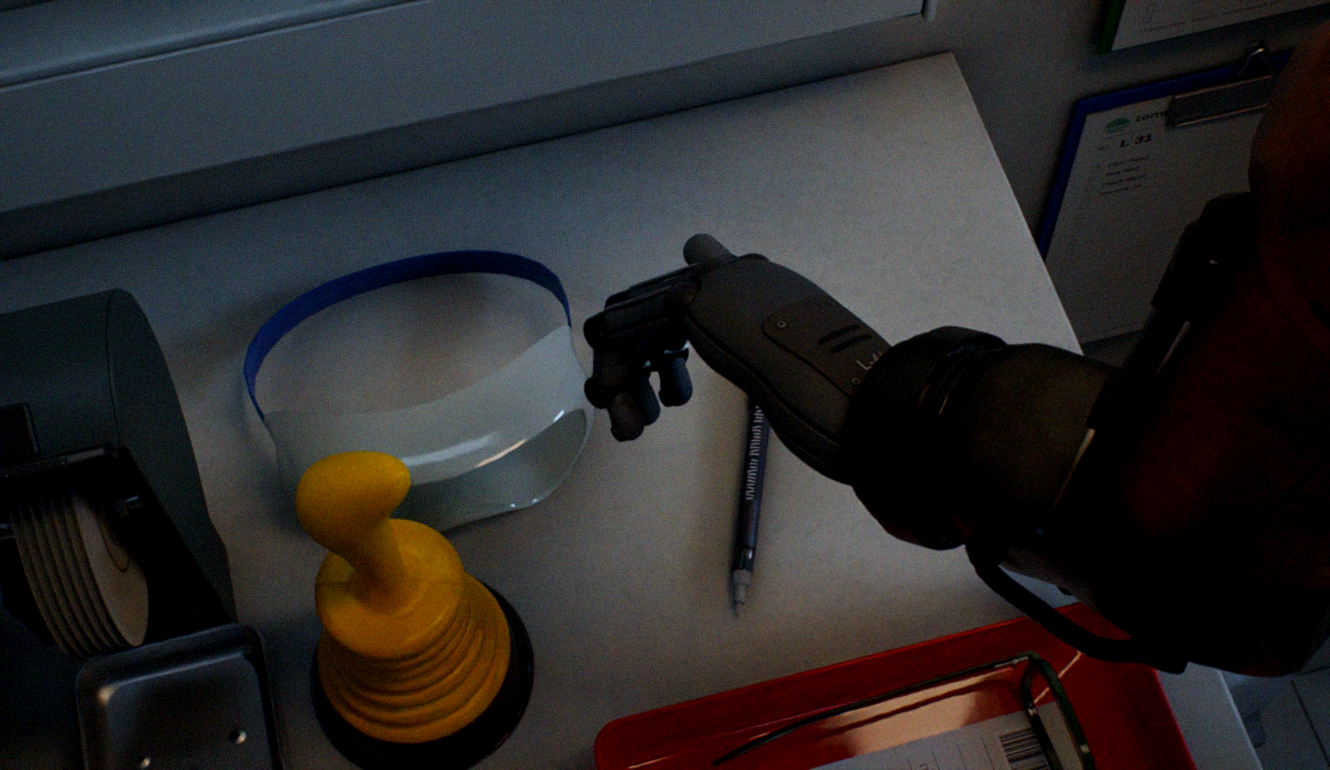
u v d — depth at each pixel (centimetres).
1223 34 110.9
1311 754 176.4
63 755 86.1
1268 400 34.5
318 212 100.5
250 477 92.8
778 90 103.9
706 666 87.5
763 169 101.3
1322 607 46.6
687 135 102.5
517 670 86.1
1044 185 120.8
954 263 98.1
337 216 100.4
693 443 93.3
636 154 102.0
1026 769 84.0
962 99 103.3
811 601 89.0
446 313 97.3
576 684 87.2
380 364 95.9
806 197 100.3
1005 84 109.6
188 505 77.2
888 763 84.2
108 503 72.8
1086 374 51.2
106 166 88.9
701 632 88.3
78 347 68.5
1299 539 40.1
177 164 90.1
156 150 88.8
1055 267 128.8
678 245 99.0
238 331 97.0
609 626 88.6
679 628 88.5
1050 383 51.3
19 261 99.4
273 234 99.9
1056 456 50.5
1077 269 129.9
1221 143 120.3
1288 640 45.8
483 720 84.2
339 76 87.5
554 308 97.3
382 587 76.0
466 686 82.3
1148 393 40.9
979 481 50.6
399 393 95.0
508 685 85.1
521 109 100.0
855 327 57.2
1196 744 85.2
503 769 85.3
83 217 98.5
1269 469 37.4
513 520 91.4
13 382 67.7
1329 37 29.6
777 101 103.5
